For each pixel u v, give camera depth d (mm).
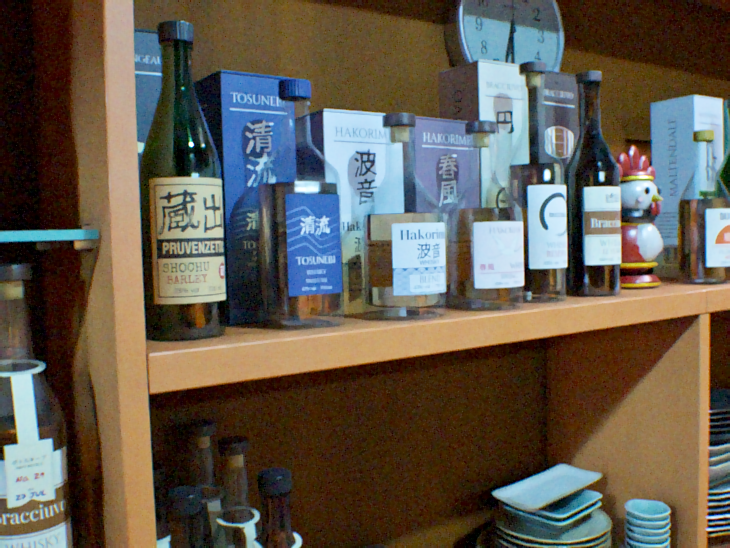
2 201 810
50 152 769
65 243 727
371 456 1106
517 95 1013
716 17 1605
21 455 593
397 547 1139
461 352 1201
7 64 808
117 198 582
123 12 579
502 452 1262
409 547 1152
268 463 1008
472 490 1225
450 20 1146
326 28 1040
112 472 620
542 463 1320
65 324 748
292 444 1029
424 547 1170
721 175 1312
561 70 1319
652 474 1137
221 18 950
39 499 606
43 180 809
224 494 972
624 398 1175
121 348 587
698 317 1059
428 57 1146
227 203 775
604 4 1384
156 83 796
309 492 1046
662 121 1316
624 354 1171
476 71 978
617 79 1410
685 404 1083
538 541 1074
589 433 1238
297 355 679
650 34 1468
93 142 613
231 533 979
